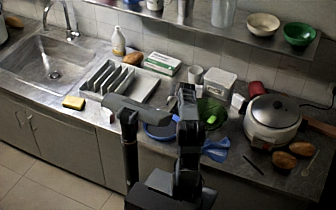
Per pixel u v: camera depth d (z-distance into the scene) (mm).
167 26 2315
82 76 2373
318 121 2039
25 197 2727
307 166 1859
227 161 1906
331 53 1936
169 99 2205
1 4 2884
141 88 2291
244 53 2188
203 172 2020
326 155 1901
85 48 2572
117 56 2508
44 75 2632
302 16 1893
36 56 2773
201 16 1990
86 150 2423
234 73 2311
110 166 2419
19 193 2752
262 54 2137
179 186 1603
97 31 2603
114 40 2426
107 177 2538
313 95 2149
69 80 2593
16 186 2796
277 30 1895
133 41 2514
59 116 2303
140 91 2273
